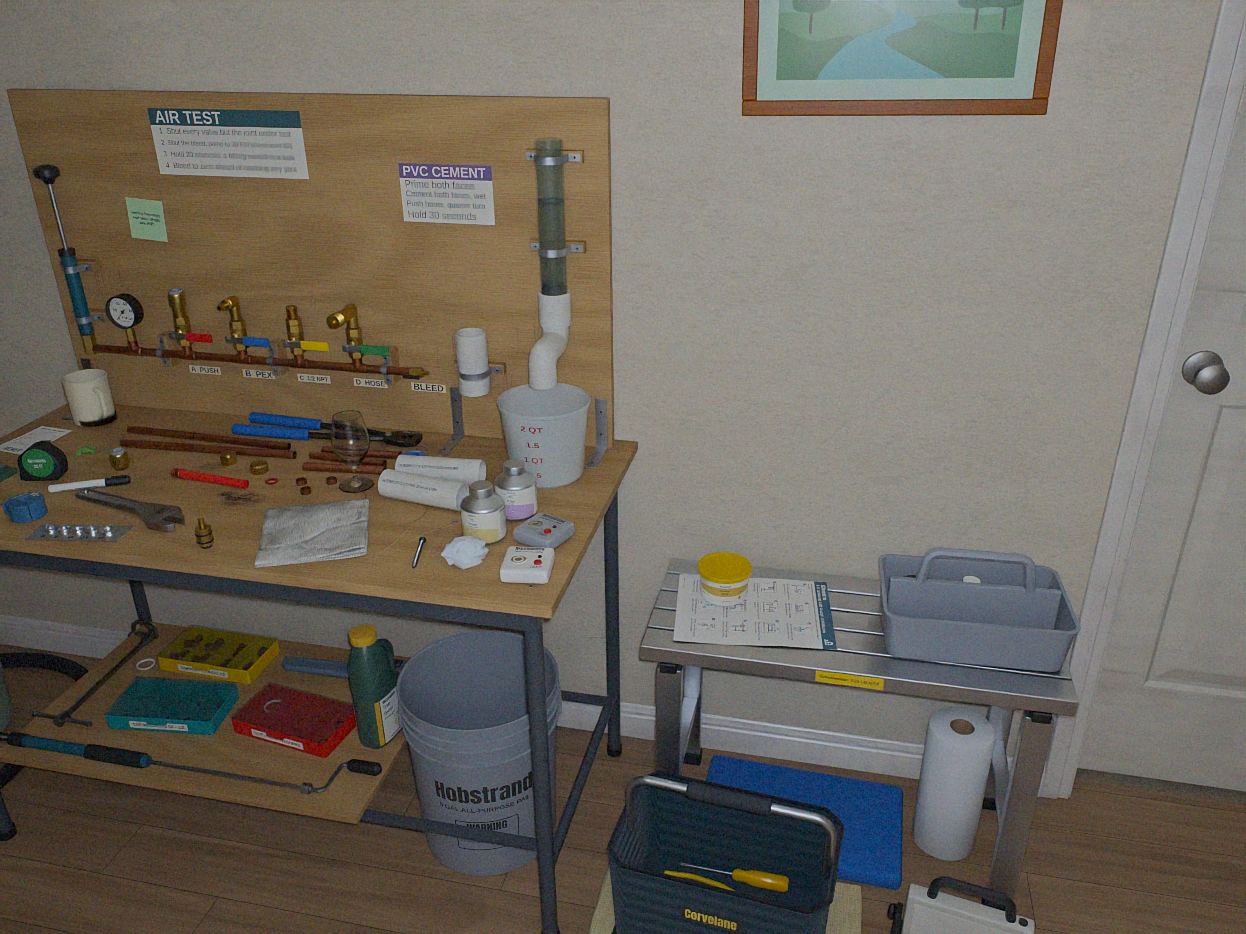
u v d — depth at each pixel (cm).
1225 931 176.9
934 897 158.5
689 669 205.3
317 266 184.2
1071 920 179.2
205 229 186.1
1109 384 169.0
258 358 190.3
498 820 182.5
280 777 185.1
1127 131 152.3
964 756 180.2
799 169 165.2
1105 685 202.4
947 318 170.3
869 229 166.9
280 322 191.1
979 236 163.5
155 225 188.0
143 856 193.9
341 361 191.8
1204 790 207.9
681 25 159.8
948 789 184.4
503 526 155.0
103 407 194.1
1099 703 204.5
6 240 205.9
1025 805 168.3
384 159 172.5
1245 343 168.9
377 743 190.2
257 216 182.6
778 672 167.2
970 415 176.6
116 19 180.3
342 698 205.6
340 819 176.8
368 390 193.2
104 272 195.1
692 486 195.0
